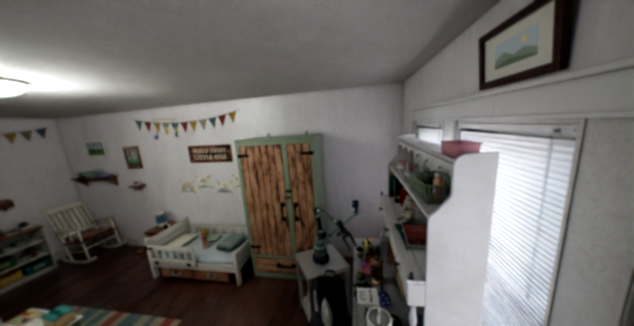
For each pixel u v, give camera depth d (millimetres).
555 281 665
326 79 2235
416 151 1352
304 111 3058
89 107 2941
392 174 1953
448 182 1121
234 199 3599
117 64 1337
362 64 1752
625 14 492
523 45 764
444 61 1491
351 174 3125
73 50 1088
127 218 4157
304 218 2760
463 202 828
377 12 928
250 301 2670
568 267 626
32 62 1206
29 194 3629
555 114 645
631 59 456
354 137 3003
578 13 595
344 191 3201
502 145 939
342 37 1171
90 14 790
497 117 910
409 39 1273
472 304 910
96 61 1261
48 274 3526
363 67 1851
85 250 3661
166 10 800
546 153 725
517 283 929
